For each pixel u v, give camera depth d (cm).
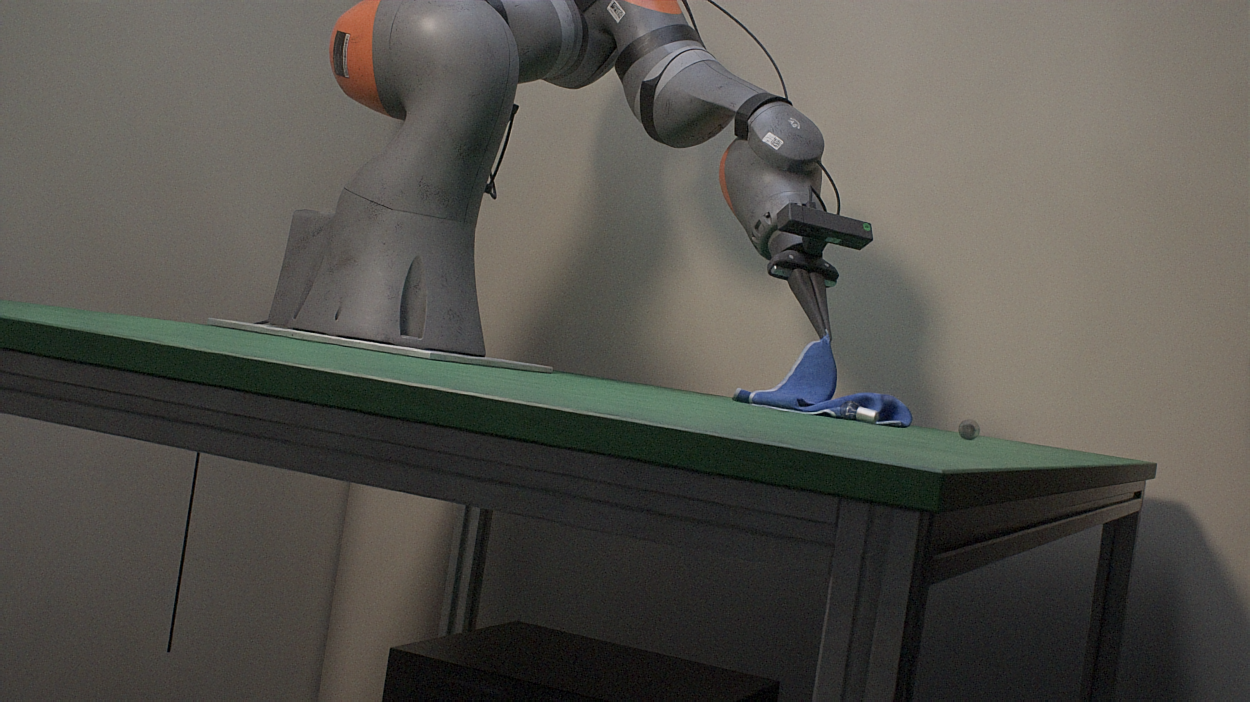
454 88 179.0
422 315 179.0
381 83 182.9
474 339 183.8
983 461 99.7
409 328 179.2
